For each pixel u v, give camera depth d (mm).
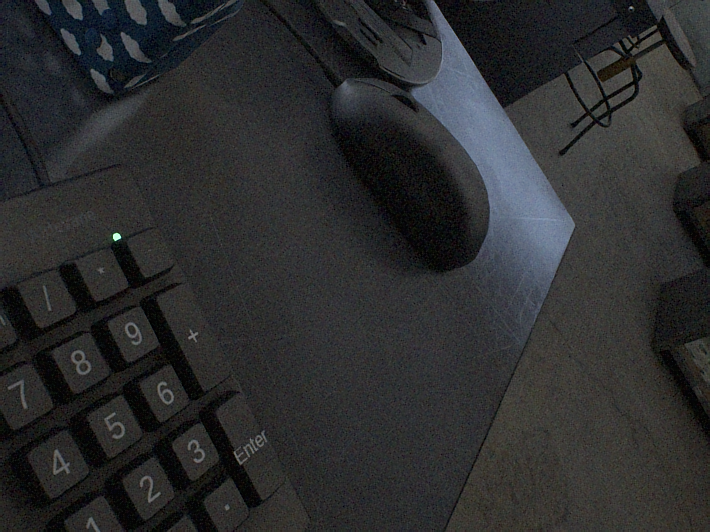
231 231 284
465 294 394
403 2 455
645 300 3649
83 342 194
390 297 343
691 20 7150
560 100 3855
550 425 2468
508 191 484
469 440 346
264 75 337
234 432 223
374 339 323
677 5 7141
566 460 2459
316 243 319
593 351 2951
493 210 457
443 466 324
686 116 6206
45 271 192
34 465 173
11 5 246
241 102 318
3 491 171
